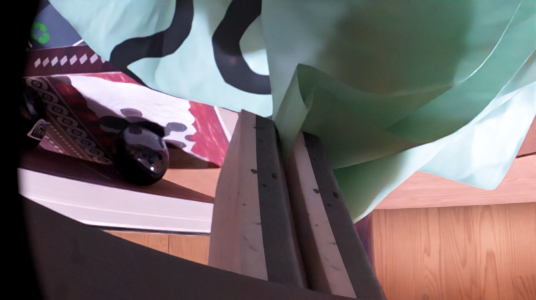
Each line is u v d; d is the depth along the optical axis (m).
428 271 0.604
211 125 0.220
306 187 0.063
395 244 0.608
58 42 0.137
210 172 0.414
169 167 0.257
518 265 0.638
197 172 0.409
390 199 0.571
